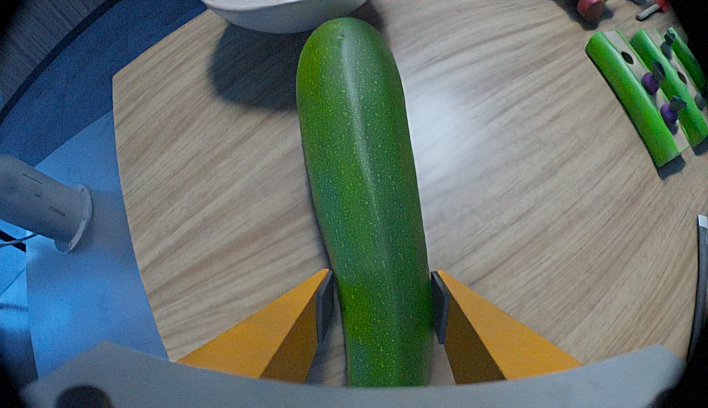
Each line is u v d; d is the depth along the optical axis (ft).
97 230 1.395
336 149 0.427
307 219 0.563
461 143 0.565
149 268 0.581
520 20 0.640
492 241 0.504
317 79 0.448
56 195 1.226
